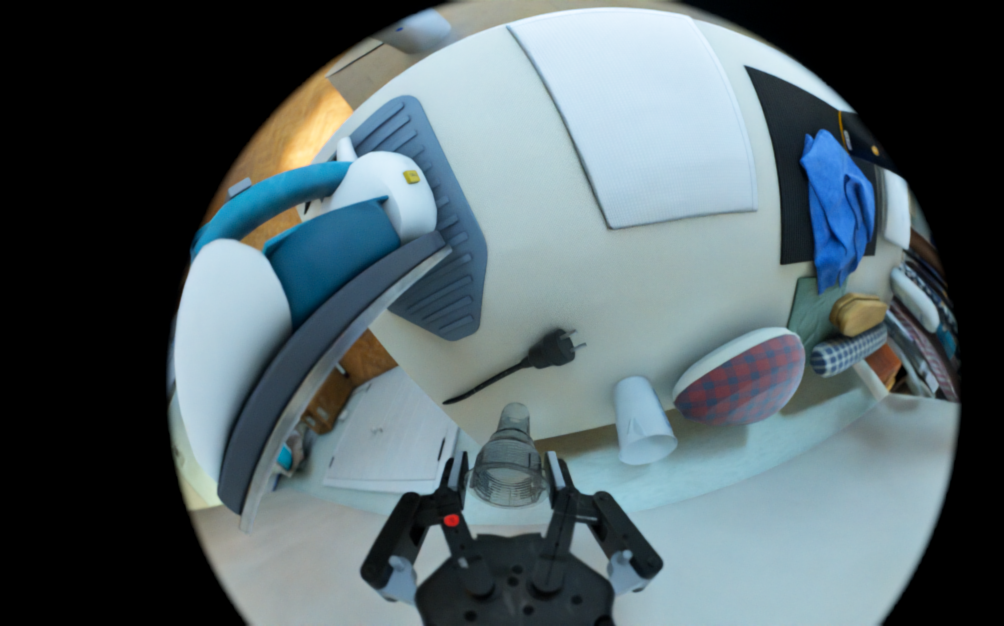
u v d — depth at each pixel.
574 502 0.120
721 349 0.258
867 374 0.300
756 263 0.190
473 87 0.074
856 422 0.264
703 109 0.080
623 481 0.454
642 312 0.245
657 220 0.171
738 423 0.266
